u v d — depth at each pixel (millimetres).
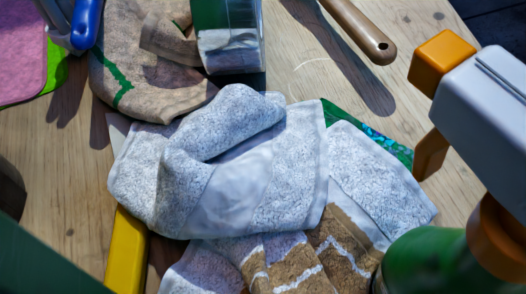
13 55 485
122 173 363
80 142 420
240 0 337
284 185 307
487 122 131
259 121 333
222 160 329
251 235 310
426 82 151
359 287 302
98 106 440
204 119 317
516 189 135
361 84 419
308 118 370
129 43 421
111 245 346
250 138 347
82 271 159
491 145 134
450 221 344
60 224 379
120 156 380
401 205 311
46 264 135
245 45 356
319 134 346
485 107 131
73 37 386
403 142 383
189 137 310
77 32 391
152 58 417
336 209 309
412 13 458
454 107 139
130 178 357
